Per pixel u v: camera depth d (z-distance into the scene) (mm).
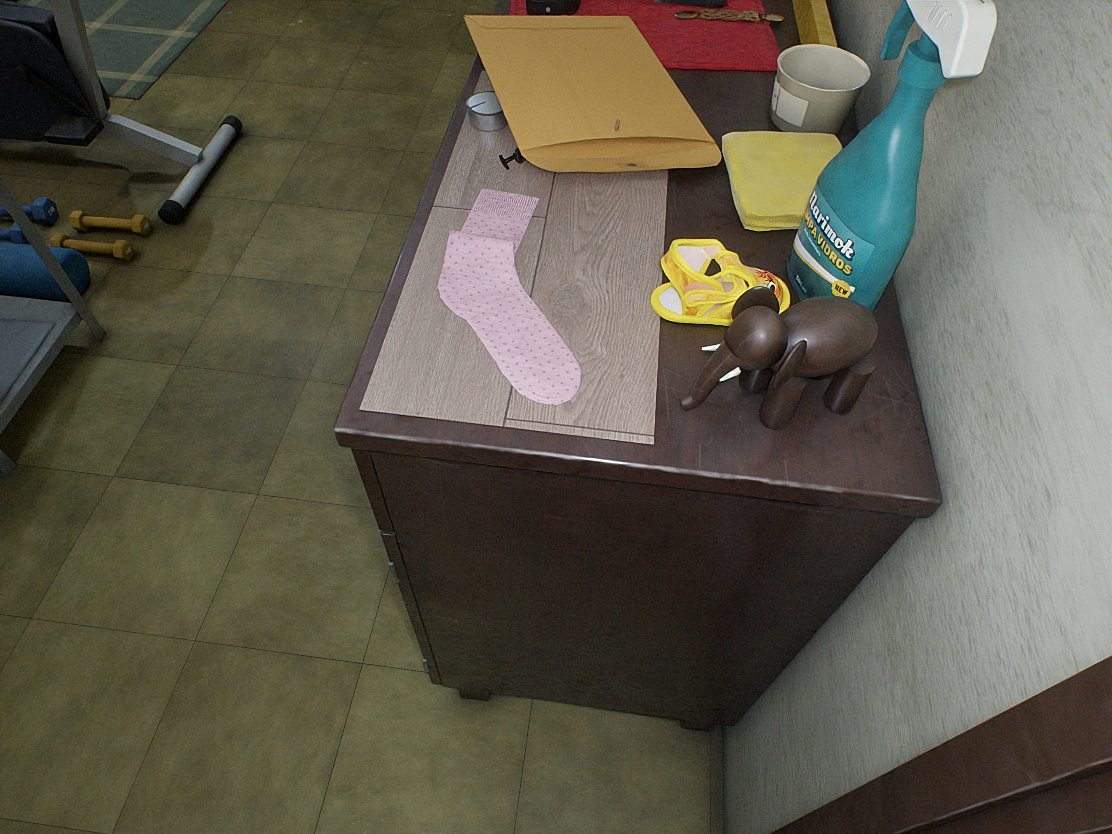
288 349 1678
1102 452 391
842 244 590
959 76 472
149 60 2417
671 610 795
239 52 2473
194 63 2422
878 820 578
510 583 790
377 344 624
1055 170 463
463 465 609
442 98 2338
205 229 1921
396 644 1275
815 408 596
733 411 591
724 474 555
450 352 619
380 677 1241
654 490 604
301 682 1232
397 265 684
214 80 2362
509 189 757
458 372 606
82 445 1504
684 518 634
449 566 775
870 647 658
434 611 885
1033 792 407
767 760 932
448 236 677
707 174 785
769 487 557
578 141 796
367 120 2250
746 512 613
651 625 835
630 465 559
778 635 813
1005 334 498
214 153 2059
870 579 676
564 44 911
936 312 605
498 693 1129
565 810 1128
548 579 770
